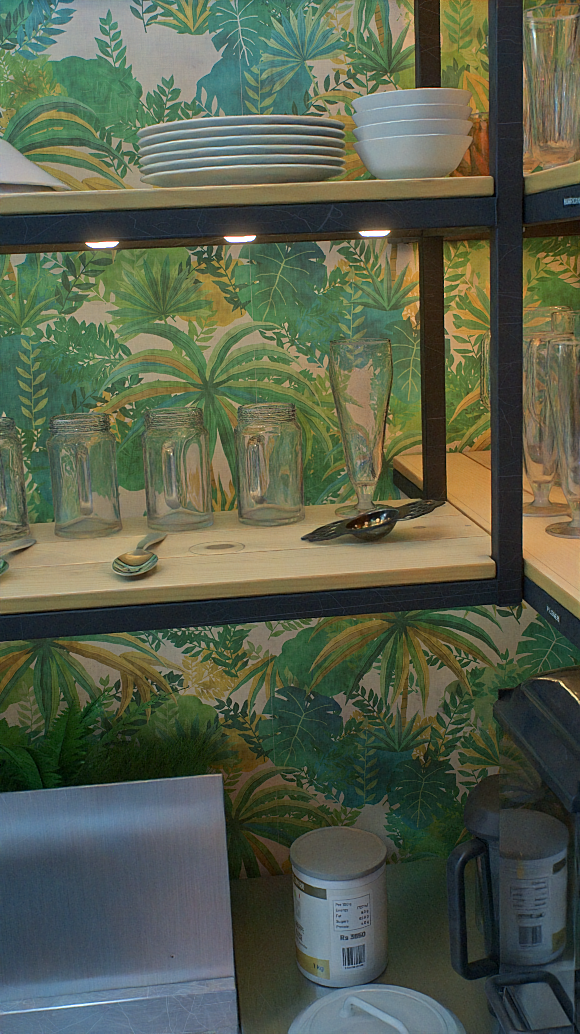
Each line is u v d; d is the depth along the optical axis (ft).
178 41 5.122
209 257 5.334
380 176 3.560
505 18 3.214
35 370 5.352
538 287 5.540
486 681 5.943
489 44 3.285
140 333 5.371
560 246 5.511
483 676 5.936
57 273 5.272
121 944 4.740
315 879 4.904
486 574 3.555
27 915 4.665
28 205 3.174
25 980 4.725
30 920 4.671
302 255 5.381
